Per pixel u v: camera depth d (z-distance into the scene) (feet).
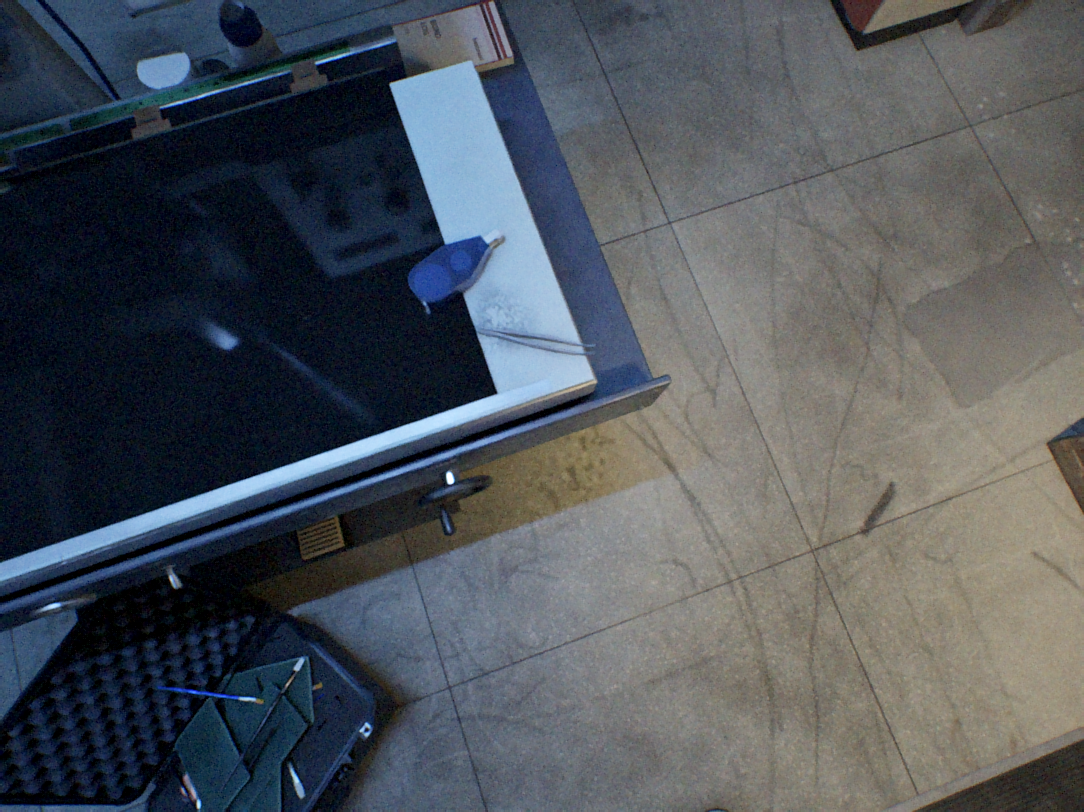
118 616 3.493
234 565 4.222
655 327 5.010
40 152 2.174
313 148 2.141
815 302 5.074
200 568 4.215
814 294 5.088
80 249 2.051
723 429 4.840
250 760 3.754
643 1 5.673
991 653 4.515
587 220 2.573
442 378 1.974
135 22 5.556
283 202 2.096
